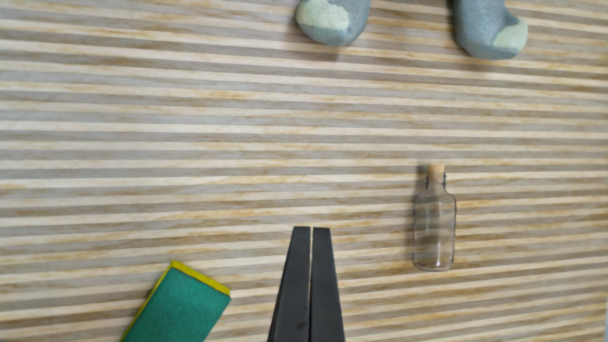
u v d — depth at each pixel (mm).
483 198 422
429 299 415
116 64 314
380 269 396
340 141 372
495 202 427
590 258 472
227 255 352
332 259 82
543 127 435
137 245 331
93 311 326
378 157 384
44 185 308
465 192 415
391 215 394
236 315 360
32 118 302
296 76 354
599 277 479
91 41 308
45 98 303
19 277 309
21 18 294
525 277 447
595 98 451
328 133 368
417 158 396
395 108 384
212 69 334
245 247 356
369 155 381
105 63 312
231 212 350
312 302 64
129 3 312
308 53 355
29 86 299
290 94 354
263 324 368
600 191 466
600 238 473
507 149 424
